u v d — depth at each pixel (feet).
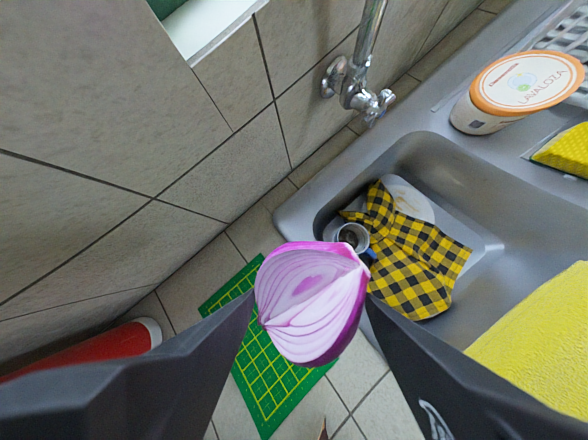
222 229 1.310
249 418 1.022
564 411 0.876
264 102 0.715
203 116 0.591
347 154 1.302
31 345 0.922
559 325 0.950
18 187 0.459
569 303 0.982
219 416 1.045
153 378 0.166
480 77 1.093
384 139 1.316
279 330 0.349
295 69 0.703
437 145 1.329
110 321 1.228
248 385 1.050
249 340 1.106
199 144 0.657
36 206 0.503
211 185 0.867
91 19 0.354
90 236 0.656
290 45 0.621
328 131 1.295
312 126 1.095
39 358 1.043
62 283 0.743
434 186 1.574
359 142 1.310
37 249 0.589
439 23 1.264
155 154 0.580
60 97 0.392
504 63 1.095
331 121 1.214
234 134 0.735
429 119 1.306
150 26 0.395
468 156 1.236
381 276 1.473
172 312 1.226
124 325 1.121
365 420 0.954
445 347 0.212
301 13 0.576
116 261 0.832
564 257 1.179
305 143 1.194
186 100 0.525
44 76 0.367
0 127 0.385
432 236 1.539
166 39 0.419
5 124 0.385
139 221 0.741
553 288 1.045
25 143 0.413
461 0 1.252
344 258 0.336
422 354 0.210
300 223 1.243
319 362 0.274
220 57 0.506
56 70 0.369
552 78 1.035
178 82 0.484
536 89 1.031
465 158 1.252
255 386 1.044
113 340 0.997
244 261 1.245
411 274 1.376
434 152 1.378
